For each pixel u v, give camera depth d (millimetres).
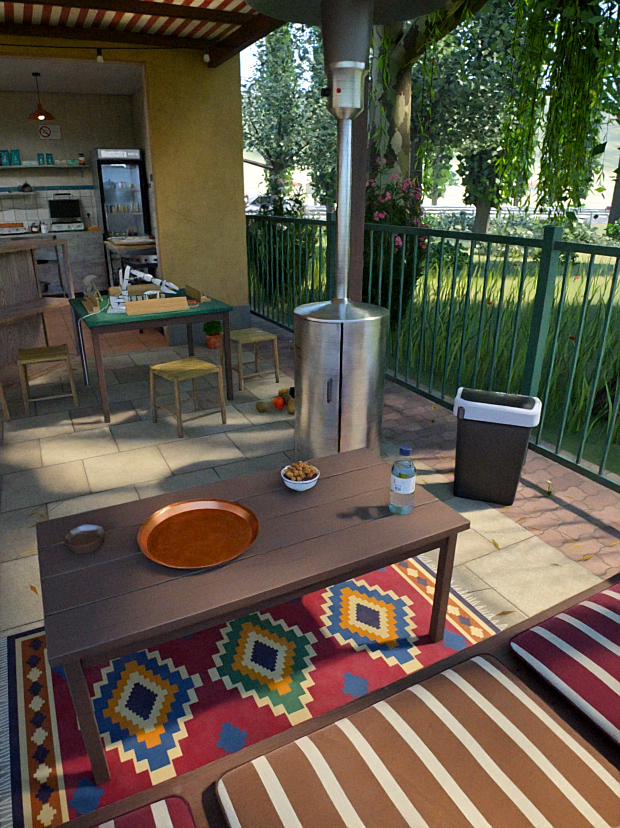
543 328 2501
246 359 4602
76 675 1109
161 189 4513
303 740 961
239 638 1691
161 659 1608
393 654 1628
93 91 7011
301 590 1334
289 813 829
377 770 888
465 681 1071
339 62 2017
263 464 2812
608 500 2461
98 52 3304
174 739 1360
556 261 2393
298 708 1451
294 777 883
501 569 2010
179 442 3061
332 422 2447
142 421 3345
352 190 2788
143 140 7152
